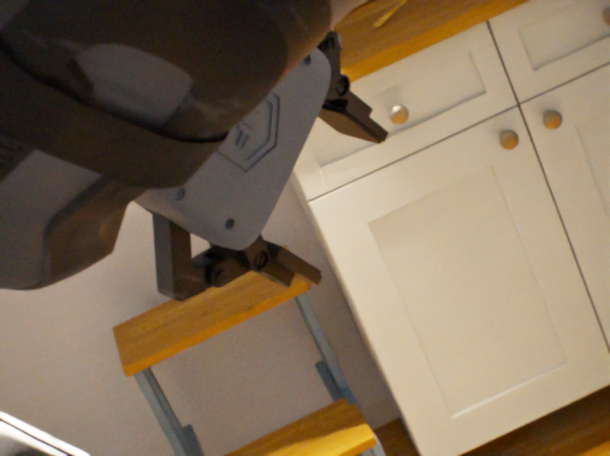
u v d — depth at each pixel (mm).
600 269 2596
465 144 2470
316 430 2696
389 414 3070
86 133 353
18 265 461
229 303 2732
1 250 451
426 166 2472
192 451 2845
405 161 2462
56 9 317
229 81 325
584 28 2444
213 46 313
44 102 346
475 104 2448
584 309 2618
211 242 695
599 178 2544
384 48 2376
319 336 2737
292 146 697
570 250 2573
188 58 318
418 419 2637
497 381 2647
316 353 3005
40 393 2930
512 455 2811
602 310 2626
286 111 688
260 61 317
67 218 420
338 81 732
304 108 696
